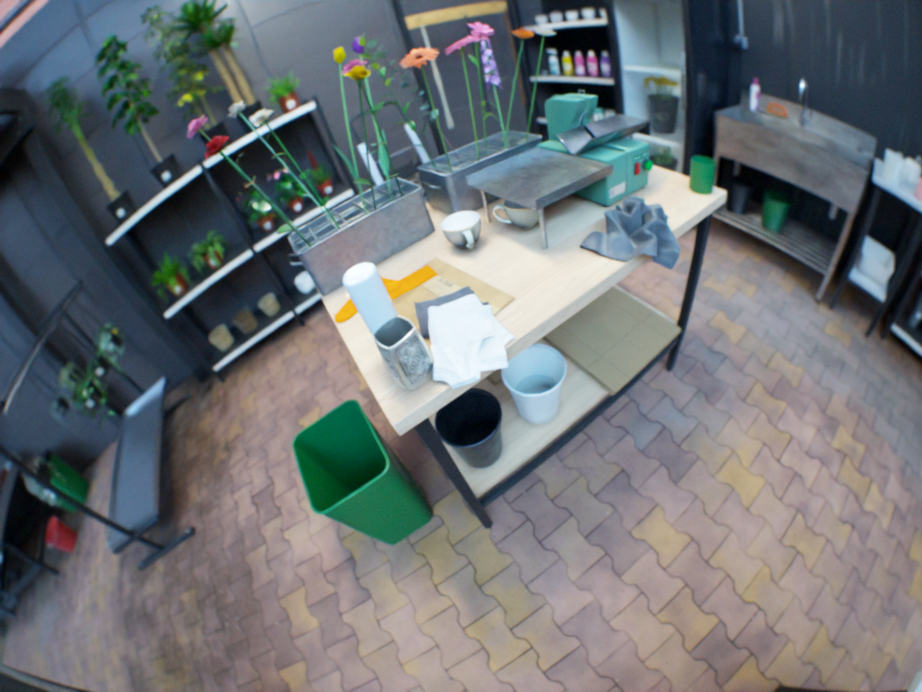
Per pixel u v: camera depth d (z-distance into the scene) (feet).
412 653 3.372
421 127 8.272
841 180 3.158
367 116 7.396
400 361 1.949
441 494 4.710
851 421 3.315
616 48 5.177
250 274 8.068
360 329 2.649
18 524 5.352
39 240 4.061
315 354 7.416
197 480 5.904
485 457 3.588
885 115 2.171
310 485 3.420
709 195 2.786
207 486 5.744
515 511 4.304
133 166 4.939
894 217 3.078
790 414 3.846
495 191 2.752
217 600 4.155
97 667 3.061
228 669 3.358
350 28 5.789
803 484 3.192
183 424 7.178
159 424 5.936
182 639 3.689
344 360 7.027
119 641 3.571
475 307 2.311
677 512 3.675
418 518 4.225
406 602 3.821
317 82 6.274
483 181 2.960
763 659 2.127
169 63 3.824
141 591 4.347
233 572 4.464
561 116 2.871
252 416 6.682
